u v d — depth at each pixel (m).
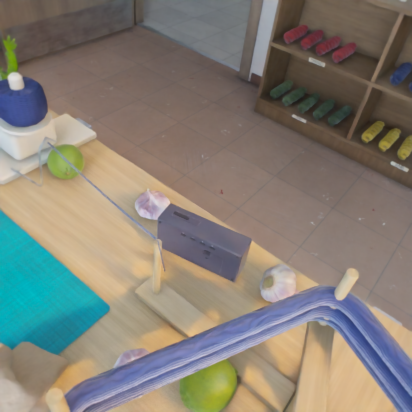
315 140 2.284
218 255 0.576
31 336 0.511
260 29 2.477
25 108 0.655
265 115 2.418
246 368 0.499
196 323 0.535
